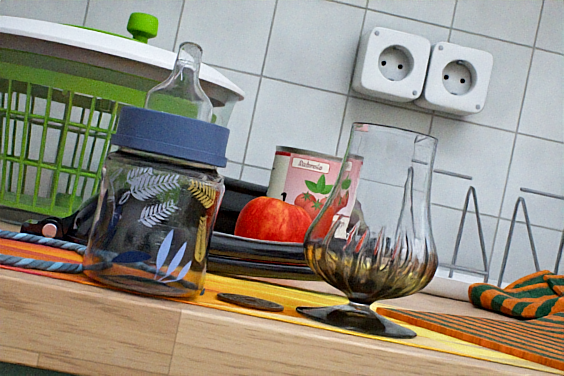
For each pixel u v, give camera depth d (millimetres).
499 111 1081
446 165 1075
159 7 1034
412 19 1068
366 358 462
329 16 1057
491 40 1079
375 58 1017
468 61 1030
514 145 1084
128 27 829
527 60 1084
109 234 467
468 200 1029
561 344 617
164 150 463
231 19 1044
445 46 1026
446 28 1073
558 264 1044
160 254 463
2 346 441
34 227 621
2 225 702
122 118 479
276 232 769
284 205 780
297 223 779
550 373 496
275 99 1051
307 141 1055
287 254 654
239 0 1044
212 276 635
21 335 442
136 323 449
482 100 1032
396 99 1047
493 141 1081
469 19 1076
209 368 453
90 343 446
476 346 543
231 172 1046
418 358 465
